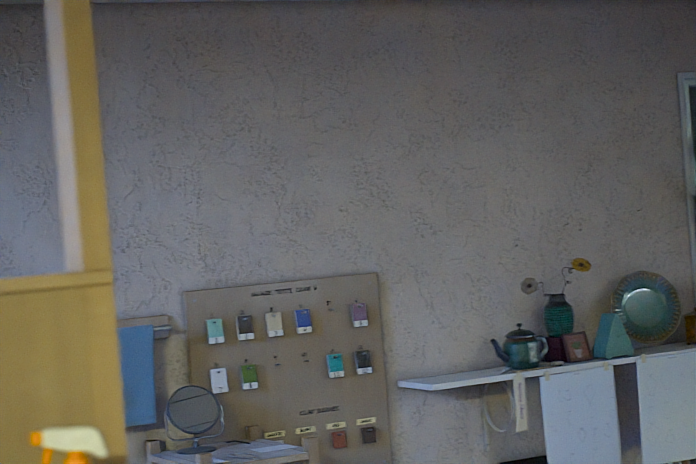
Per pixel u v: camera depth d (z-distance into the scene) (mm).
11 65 4799
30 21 4830
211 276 5074
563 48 5713
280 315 5143
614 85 5810
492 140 5566
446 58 5491
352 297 5279
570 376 5403
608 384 5472
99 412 2315
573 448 5399
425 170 5441
